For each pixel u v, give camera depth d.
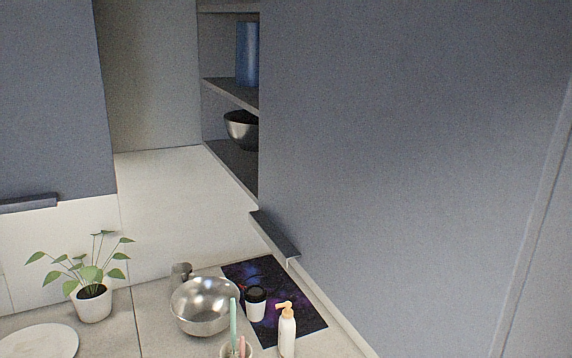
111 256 1.417
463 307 0.394
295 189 0.713
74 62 0.864
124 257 1.321
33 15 0.804
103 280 1.358
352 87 0.515
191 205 1.489
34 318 1.314
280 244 0.755
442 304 0.419
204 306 1.373
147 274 1.506
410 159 0.434
